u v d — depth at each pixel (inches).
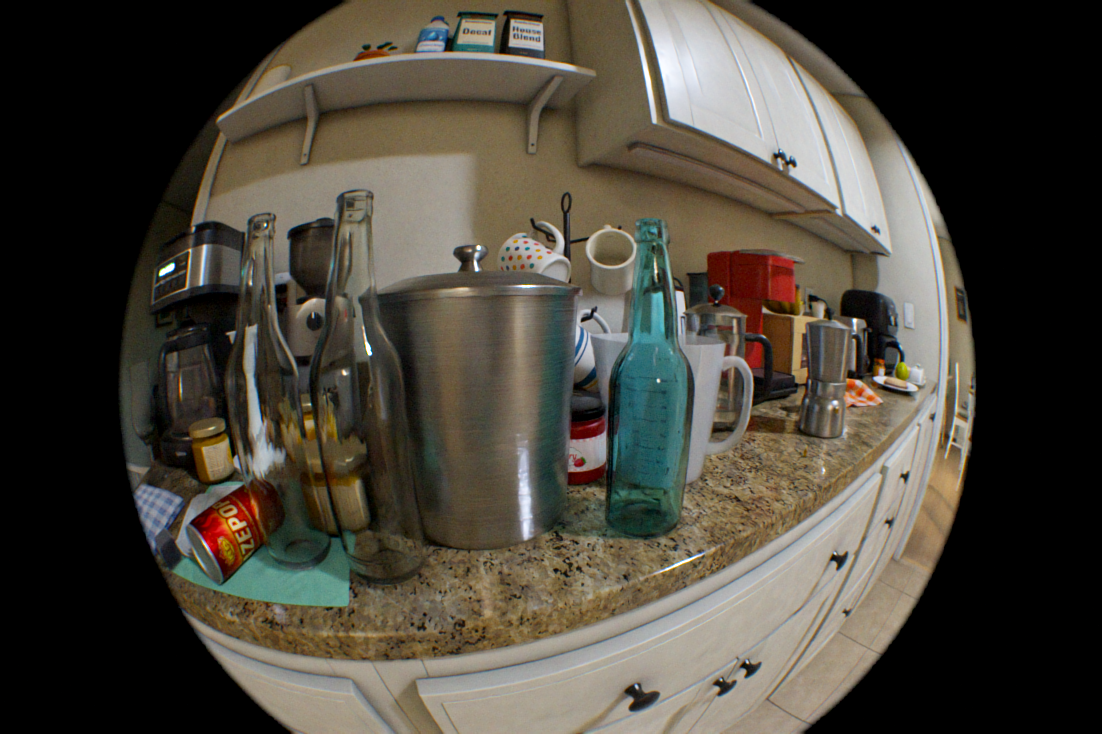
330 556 10.32
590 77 24.09
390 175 27.31
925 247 32.81
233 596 6.63
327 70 16.09
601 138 28.19
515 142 30.47
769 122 24.98
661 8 19.19
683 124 21.91
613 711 10.62
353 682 7.50
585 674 9.30
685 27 20.17
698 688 12.96
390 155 26.85
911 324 42.06
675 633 10.46
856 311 42.61
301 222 25.20
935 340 35.59
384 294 10.08
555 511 13.04
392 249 28.79
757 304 32.78
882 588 35.89
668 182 36.71
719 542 11.42
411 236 29.15
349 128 24.66
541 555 11.54
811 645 22.20
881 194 40.89
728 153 24.86
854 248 49.18
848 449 17.29
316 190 25.06
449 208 29.79
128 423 40.81
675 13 19.49
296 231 19.17
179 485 11.61
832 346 18.57
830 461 16.23
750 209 41.74
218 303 18.40
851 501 15.65
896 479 20.71
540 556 11.48
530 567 10.92
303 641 6.69
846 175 32.04
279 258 25.06
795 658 20.69
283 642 6.44
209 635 5.05
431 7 22.50
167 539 5.83
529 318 10.60
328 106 22.05
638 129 23.44
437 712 7.80
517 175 31.22
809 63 31.37
